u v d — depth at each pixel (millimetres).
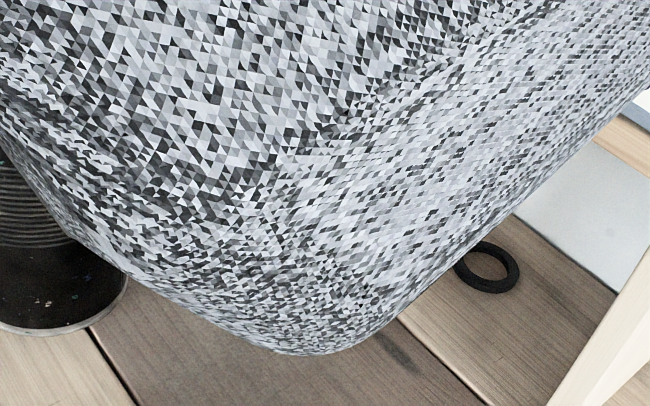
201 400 385
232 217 73
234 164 71
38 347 389
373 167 81
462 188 94
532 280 526
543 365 458
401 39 79
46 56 66
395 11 79
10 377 370
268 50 73
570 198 548
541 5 89
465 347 458
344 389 412
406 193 87
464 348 457
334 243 82
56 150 71
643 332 351
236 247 75
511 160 99
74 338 400
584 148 525
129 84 68
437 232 94
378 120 79
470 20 83
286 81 74
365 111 78
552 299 513
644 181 494
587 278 541
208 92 70
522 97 94
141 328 416
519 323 486
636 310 326
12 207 334
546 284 525
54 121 69
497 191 100
